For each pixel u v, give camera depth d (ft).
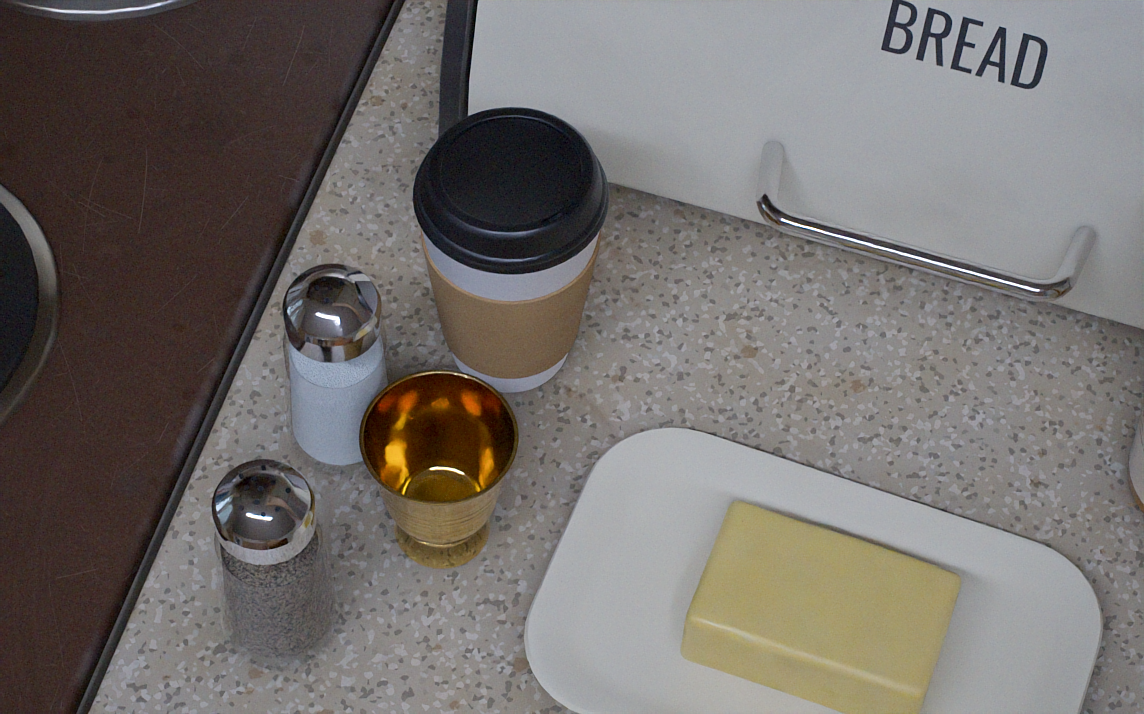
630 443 2.930
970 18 2.886
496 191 2.760
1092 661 2.780
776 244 3.161
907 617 2.725
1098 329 3.099
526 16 3.035
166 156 3.245
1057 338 3.090
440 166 2.774
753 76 2.991
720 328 3.087
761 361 3.061
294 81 3.319
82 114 3.282
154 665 2.812
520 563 2.898
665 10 2.984
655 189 3.158
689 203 3.180
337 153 3.230
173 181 3.222
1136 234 2.961
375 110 3.268
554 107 3.105
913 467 2.981
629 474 2.926
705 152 3.081
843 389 3.041
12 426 3.009
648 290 3.117
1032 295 2.905
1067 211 2.972
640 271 3.133
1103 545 2.925
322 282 2.762
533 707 2.795
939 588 2.748
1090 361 3.072
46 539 2.922
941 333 3.090
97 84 3.311
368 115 3.263
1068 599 2.837
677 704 2.776
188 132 3.268
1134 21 2.850
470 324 2.874
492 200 2.752
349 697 2.797
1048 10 2.870
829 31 2.941
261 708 2.786
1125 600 2.884
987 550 2.872
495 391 2.791
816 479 2.910
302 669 2.815
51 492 2.958
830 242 2.946
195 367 3.063
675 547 2.890
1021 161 2.950
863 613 2.728
